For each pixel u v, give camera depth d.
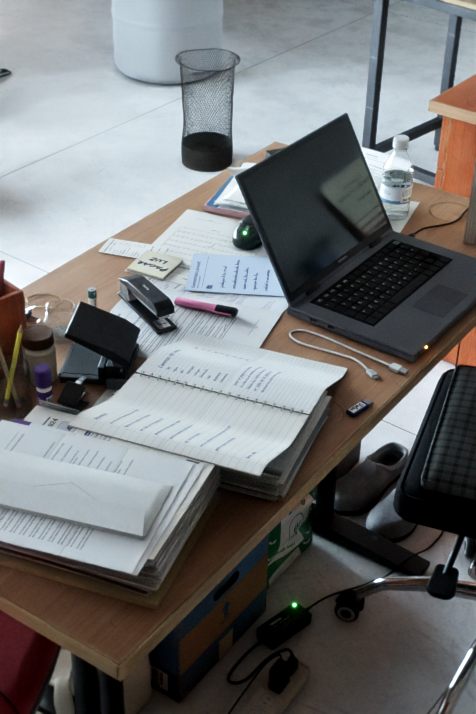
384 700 2.238
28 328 1.794
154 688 2.249
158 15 4.766
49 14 5.737
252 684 2.264
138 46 4.867
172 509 1.432
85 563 1.422
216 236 2.241
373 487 2.691
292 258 2.010
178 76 4.917
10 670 1.604
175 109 4.734
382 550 2.545
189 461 1.512
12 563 1.474
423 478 1.941
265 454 1.546
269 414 1.674
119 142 4.443
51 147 4.390
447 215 2.341
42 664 1.634
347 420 1.757
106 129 4.546
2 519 1.408
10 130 4.517
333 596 2.466
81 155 4.335
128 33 4.866
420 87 5.004
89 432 1.559
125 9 4.818
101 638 1.384
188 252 2.186
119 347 1.806
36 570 1.465
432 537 2.626
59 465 1.490
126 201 4.020
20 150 4.361
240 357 1.861
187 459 1.515
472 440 2.021
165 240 2.224
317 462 1.671
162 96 4.851
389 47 5.432
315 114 4.721
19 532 1.390
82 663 2.027
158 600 1.426
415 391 3.104
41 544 1.373
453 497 1.943
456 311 1.992
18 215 3.914
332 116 4.707
